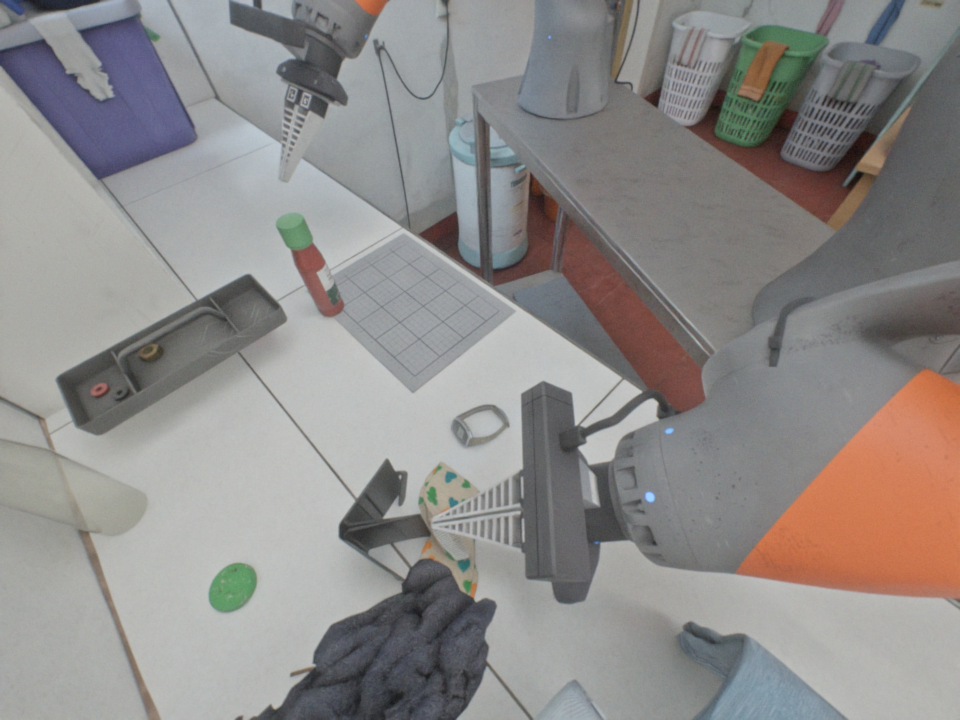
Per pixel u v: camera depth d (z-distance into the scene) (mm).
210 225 845
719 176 859
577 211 846
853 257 490
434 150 1887
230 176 953
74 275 519
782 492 211
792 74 2309
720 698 218
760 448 221
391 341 646
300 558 470
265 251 790
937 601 423
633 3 2501
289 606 443
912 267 440
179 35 1087
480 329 653
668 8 2518
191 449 554
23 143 427
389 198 1864
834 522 198
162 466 542
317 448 549
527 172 1770
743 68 2433
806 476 205
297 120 601
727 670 329
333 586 452
